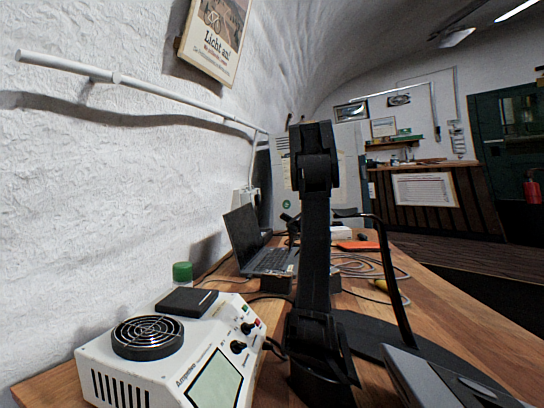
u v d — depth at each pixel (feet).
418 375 0.909
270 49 4.220
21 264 1.694
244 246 3.054
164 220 2.773
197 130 2.894
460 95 12.270
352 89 14.626
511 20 11.616
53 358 1.820
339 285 1.789
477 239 8.488
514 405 0.863
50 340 1.815
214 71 2.674
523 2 9.644
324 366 0.970
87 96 1.813
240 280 2.680
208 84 2.867
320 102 15.892
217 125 3.267
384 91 13.632
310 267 1.067
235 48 2.831
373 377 1.138
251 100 4.130
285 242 3.567
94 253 2.128
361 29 8.061
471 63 12.155
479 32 12.103
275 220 4.731
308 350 1.067
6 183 1.494
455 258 7.191
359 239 2.854
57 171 1.750
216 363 1.004
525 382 1.216
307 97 10.441
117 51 1.857
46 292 1.838
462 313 1.586
